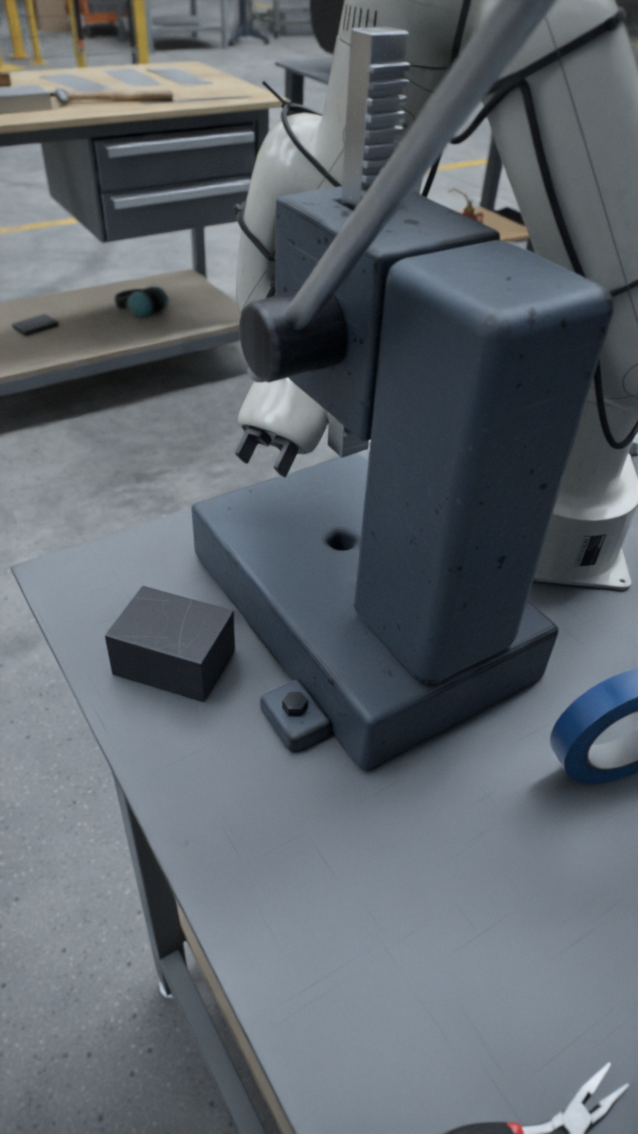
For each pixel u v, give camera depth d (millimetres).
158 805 543
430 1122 413
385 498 505
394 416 466
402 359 442
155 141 2145
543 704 625
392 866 518
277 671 638
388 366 455
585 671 653
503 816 549
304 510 700
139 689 618
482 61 281
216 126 2442
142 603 625
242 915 489
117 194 2194
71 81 2321
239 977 462
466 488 438
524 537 496
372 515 526
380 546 530
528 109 424
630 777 577
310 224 476
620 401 539
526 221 479
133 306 2636
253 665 642
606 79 418
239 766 570
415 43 502
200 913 489
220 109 2185
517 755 587
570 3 405
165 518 779
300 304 440
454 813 549
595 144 434
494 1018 452
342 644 582
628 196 449
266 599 619
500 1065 434
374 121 451
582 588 729
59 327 2591
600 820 550
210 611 621
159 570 722
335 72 534
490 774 574
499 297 393
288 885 505
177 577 716
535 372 406
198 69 2540
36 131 2012
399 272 424
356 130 462
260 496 713
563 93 422
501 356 386
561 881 515
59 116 2015
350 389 498
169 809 542
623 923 496
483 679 583
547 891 509
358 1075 427
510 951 480
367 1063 432
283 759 576
